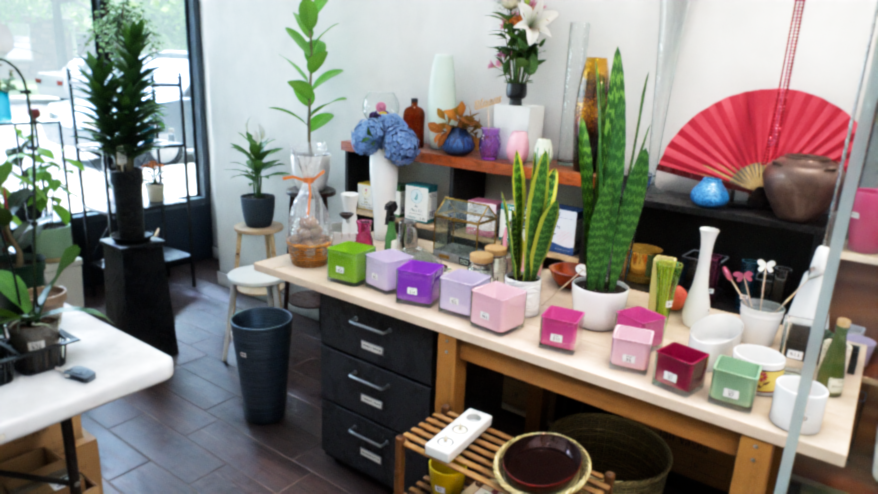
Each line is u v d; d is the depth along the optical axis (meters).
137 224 2.993
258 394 2.579
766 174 1.941
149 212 4.317
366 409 2.195
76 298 3.183
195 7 4.290
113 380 1.457
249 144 3.432
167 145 3.817
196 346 3.324
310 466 2.383
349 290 2.073
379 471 2.221
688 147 2.144
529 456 1.637
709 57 2.207
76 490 1.552
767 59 2.105
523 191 1.876
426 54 2.901
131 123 2.767
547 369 1.686
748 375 1.481
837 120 1.979
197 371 3.061
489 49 2.706
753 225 2.213
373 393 2.157
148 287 3.051
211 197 4.674
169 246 4.490
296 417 2.706
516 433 2.662
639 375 1.577
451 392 1.874
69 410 1.372
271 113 3.606
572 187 2.588
